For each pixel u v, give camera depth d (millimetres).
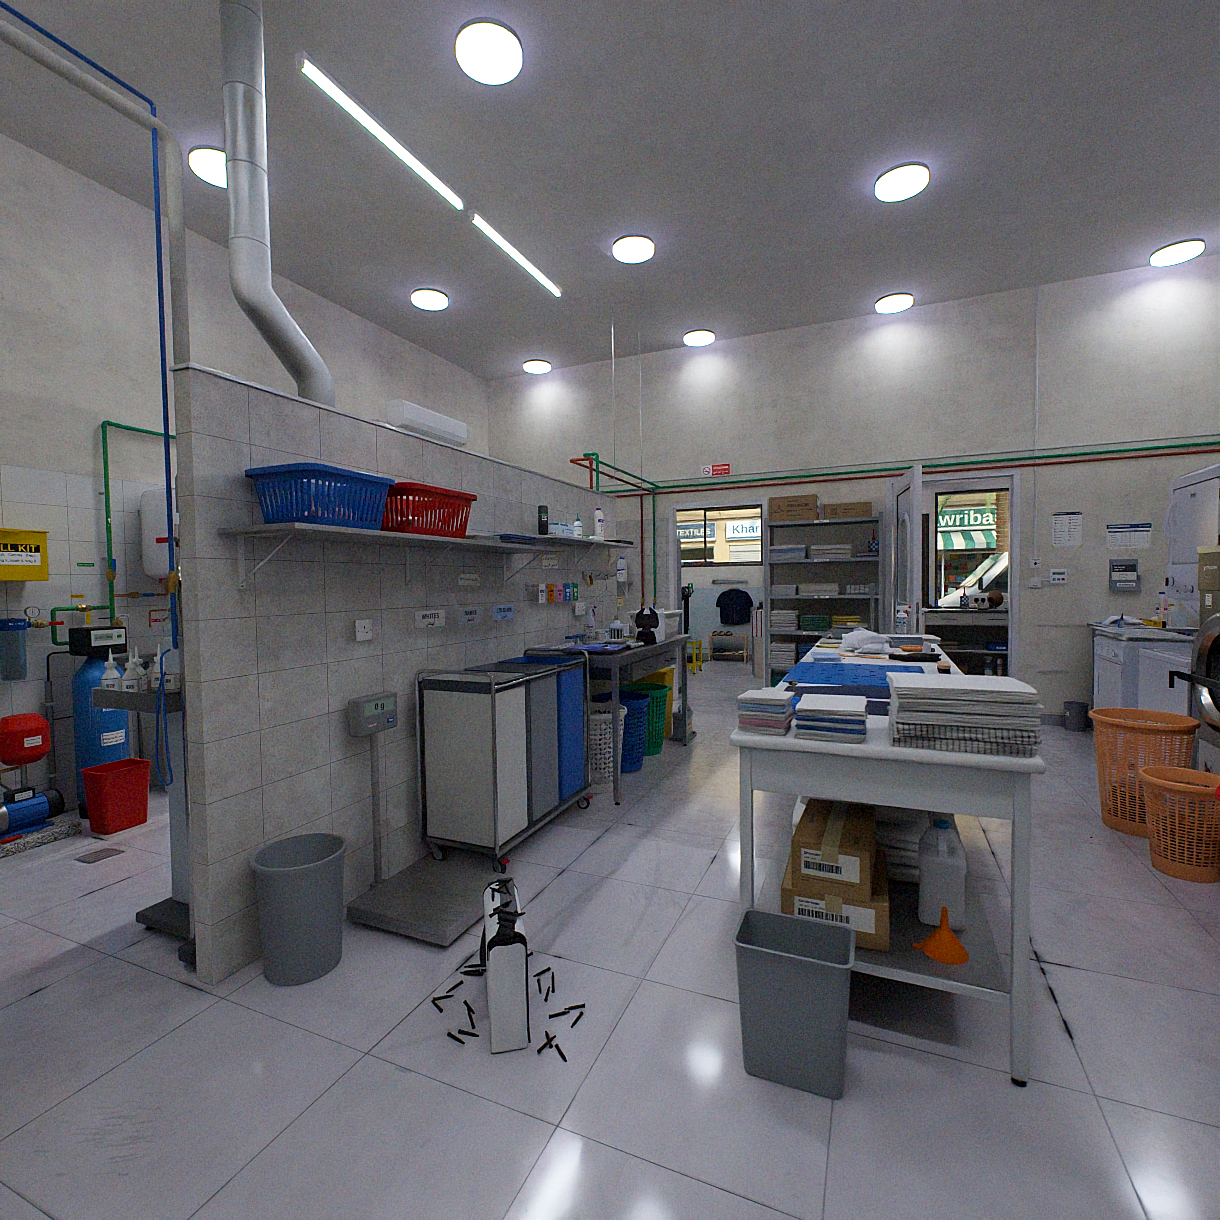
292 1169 1388
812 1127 1474
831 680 2734
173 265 2027
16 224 3446
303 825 2356
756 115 3338
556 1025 1828
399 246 4569
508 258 4760
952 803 1622
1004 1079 1606
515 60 2897
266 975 2055
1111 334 5145
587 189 3942
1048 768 4206
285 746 2284
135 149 3523
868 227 4416
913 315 5722
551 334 6220
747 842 1837
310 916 2033
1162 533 5062
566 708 3372
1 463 3387
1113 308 5133
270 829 2228
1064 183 3956
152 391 4093
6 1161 1418
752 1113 1515
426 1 2658
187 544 2001
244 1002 1951
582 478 7139
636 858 2928
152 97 3153
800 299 5531
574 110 3283
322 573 2436
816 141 3543
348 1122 1507
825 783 1747
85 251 3746
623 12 2724
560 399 7213
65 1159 1421
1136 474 5114
